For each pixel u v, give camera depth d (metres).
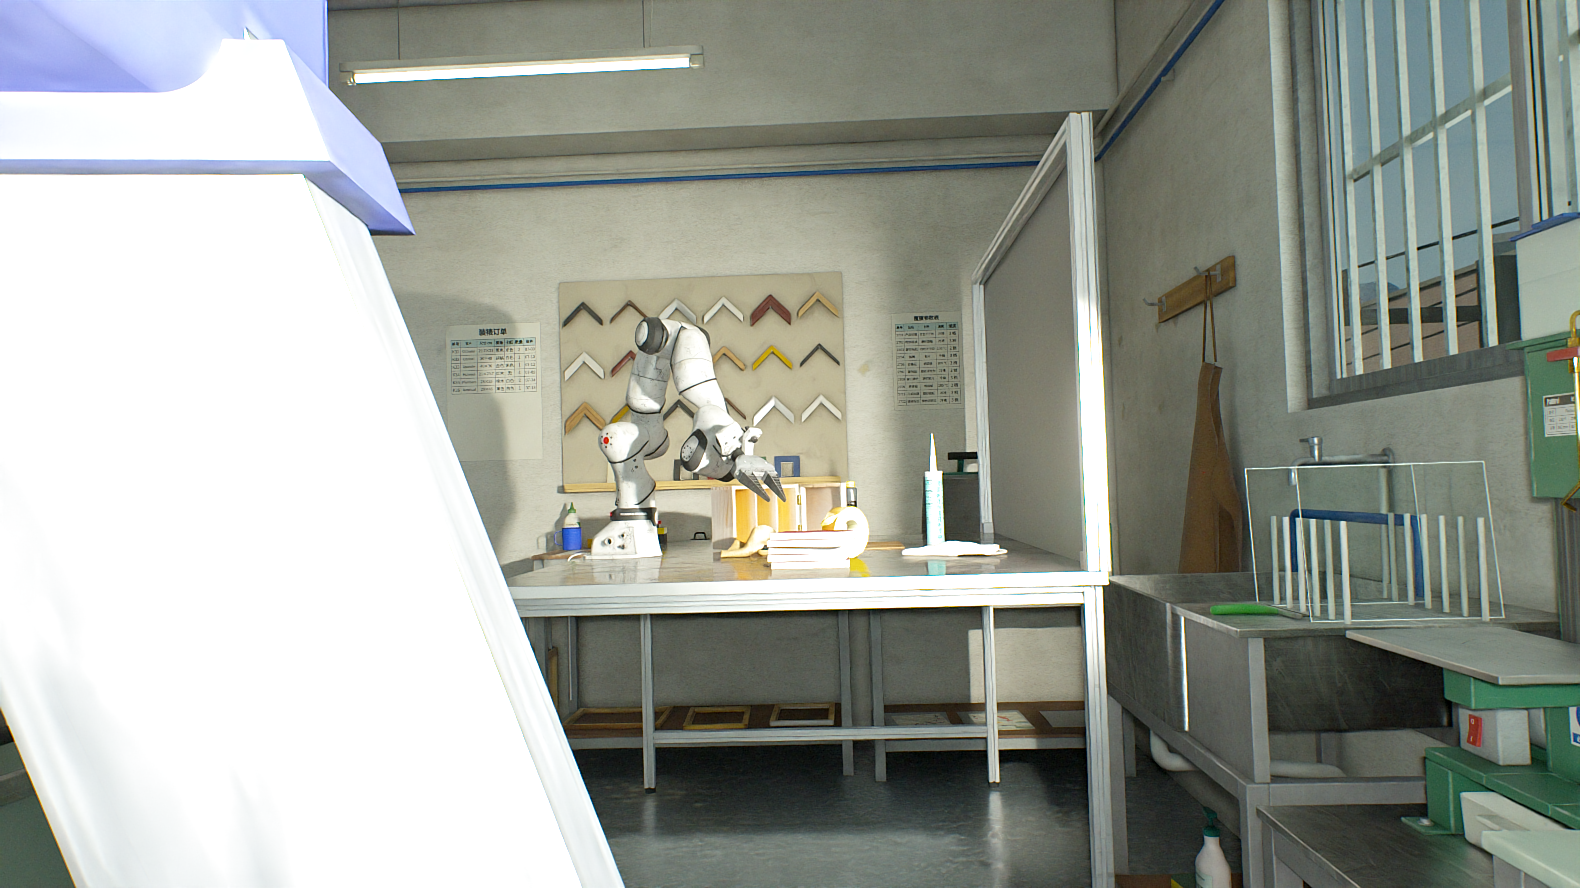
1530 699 1.235
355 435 0.105
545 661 4.107
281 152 0.099
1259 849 1.644
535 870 0.107
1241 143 3.021
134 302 0.103
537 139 4.472
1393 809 1.508
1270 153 2.821
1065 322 2.487
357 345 0.105
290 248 0.104
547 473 4.667
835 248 4.646
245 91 0.099
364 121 4.456
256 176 0.104
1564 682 1.099
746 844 3.292
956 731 3.836
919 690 4.557
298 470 0.104
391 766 0.106
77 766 0.103
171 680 0.103
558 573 2.534
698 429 2.772
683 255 4.676
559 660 4.633
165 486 0.103
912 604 2.179
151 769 0.103
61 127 0.097
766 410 4.599
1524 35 1.865
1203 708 1.884
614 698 4.616
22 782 1.044
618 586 2.199
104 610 0.103
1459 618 1.690
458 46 4.450
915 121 4.391
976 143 4.635
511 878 0.107
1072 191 2.188
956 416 4.594
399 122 4.449
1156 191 3.841
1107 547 2.156
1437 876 1.258
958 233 4.624
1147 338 4.013
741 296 4.645
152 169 0.101
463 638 0.106
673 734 3.874
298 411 0.104
